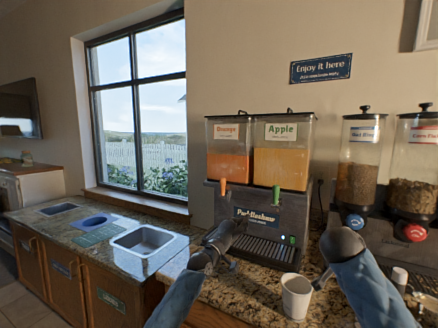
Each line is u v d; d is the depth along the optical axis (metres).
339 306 0.564
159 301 1.021
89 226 1.399
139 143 1.765
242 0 1.060
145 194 1.788
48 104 2.149
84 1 1.649
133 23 1.568
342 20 0.874
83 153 1.984
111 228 1.371
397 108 0.829
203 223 1.387
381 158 0.876
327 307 0.560
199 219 1.398
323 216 0.991
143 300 0.932
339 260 0.332
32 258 1.517
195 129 1.311
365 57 0.855
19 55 2.304
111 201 1.834
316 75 0.945
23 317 1.503
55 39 1.920
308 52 0.951
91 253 1.092
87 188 2.041
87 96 1.974
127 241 1.302
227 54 1.139
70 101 1.945
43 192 2.060
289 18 0.968
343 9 0.867
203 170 1.326
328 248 0.343
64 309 1.369
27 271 1.607
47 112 2.183
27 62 2.238
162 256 1.072
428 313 0.504
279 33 0.998
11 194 1.984
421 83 0.785
